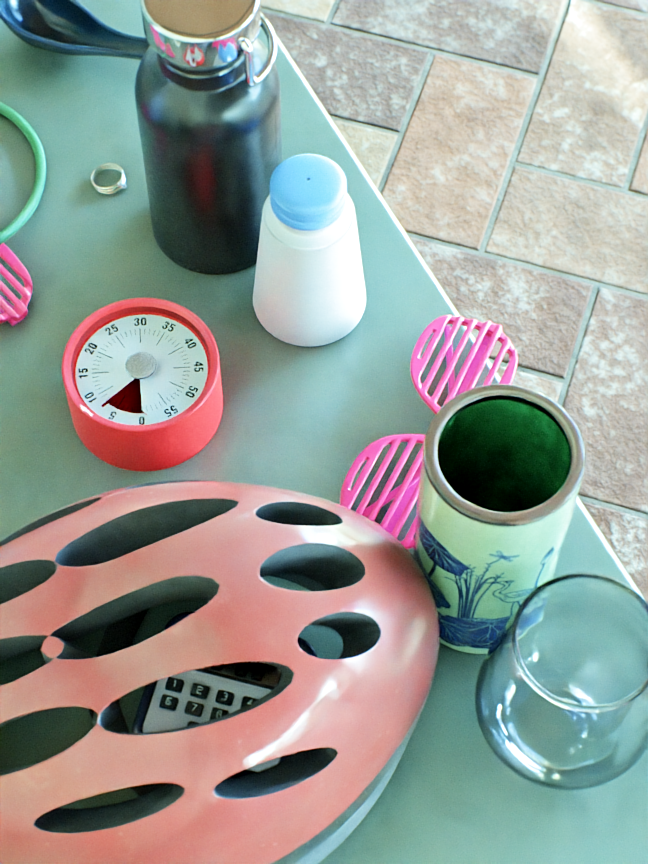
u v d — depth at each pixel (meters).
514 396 0.808
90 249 1.029
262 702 0.782
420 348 0.973
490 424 0.832
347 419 0.976
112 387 0.946
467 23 2.326
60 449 0.971
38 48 1.096
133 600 0.800
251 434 0.973
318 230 0.920
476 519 0.781
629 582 0.930
